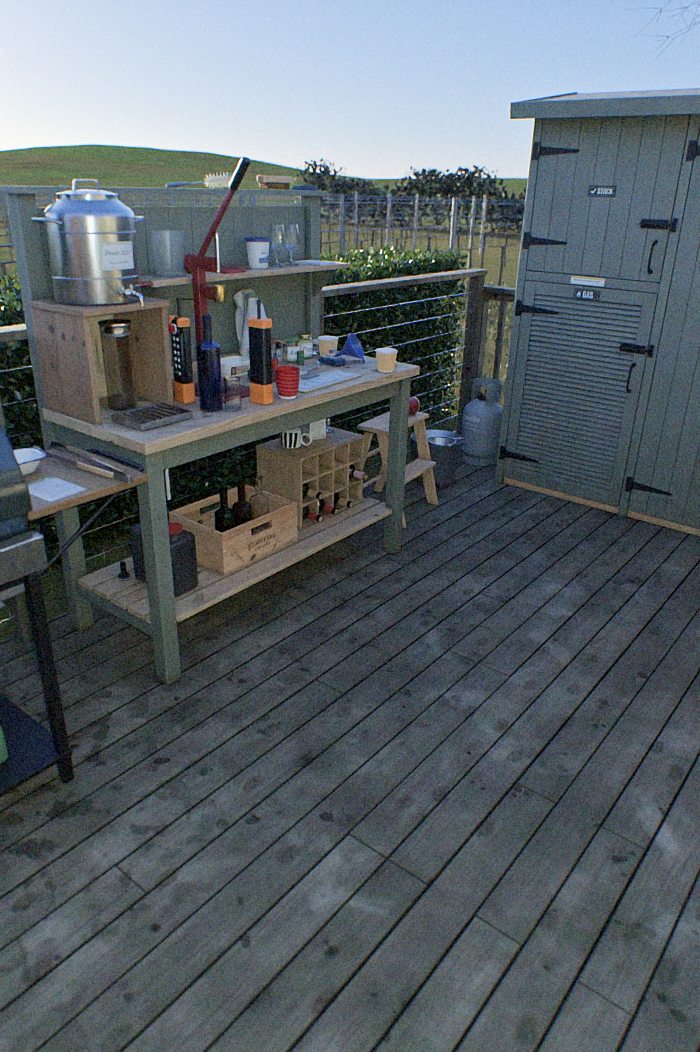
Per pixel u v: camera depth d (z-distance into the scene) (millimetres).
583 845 1915
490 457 4525
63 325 2189
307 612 2938
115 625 2819
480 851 1891
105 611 2908
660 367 3521
